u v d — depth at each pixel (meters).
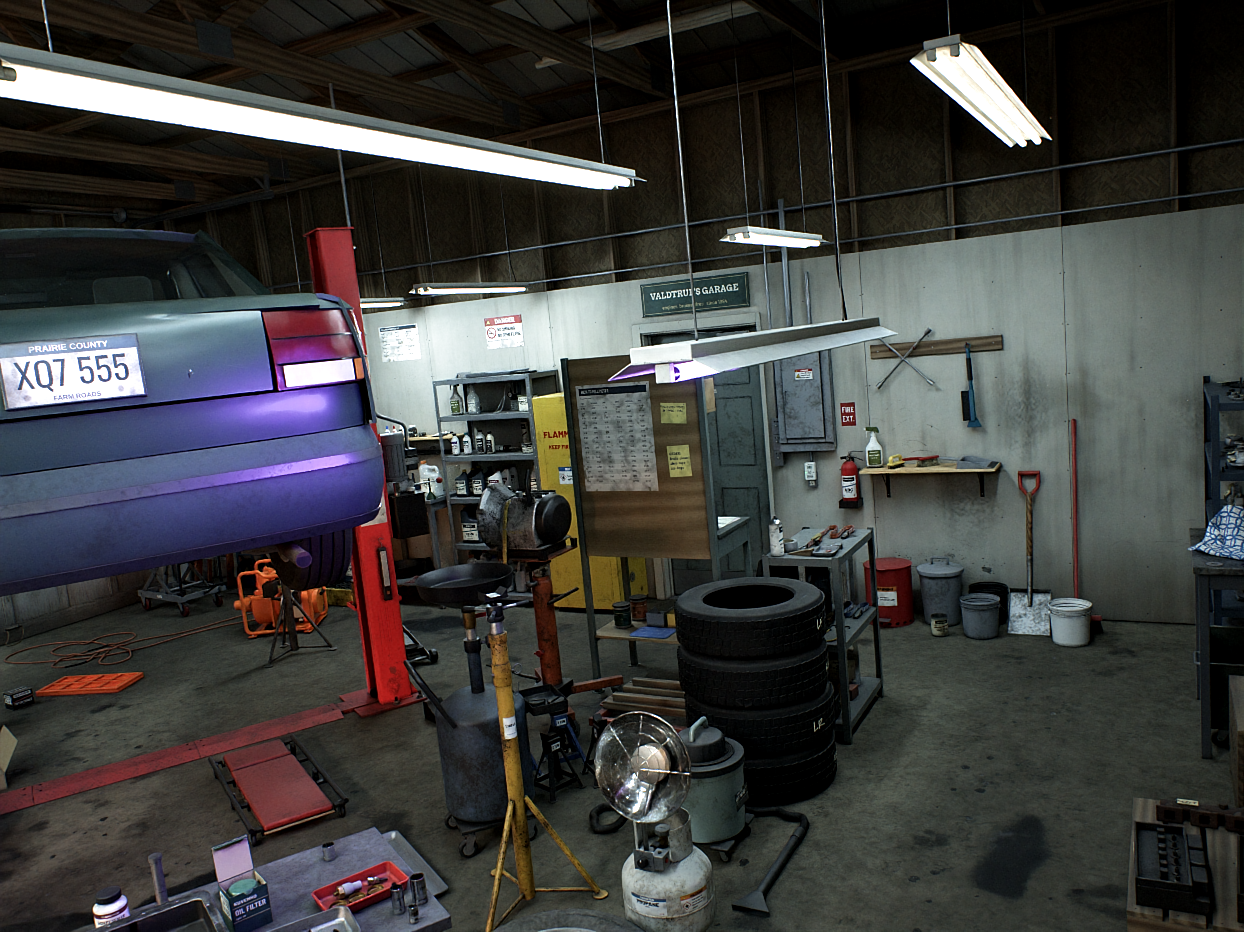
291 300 2.851
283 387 2.818
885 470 6.492
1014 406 6.292
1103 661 5.584
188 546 2.712
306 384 2.850
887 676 5.679
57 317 2.537
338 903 2.376
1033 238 6.080
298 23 6.888
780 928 3.445
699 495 5.355
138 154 7.483
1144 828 3.487
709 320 7.160
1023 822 3.977
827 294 6.739
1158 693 5.082
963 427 6.461
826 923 3.448
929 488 6.630
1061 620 5.849
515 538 5.291
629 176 3.725
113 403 2.565
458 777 4.106
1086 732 4.720
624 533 5.619
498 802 4.104
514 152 3.111
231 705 6.283
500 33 5.246
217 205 8.679
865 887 3.639
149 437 2.643
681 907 3.254
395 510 5.949
